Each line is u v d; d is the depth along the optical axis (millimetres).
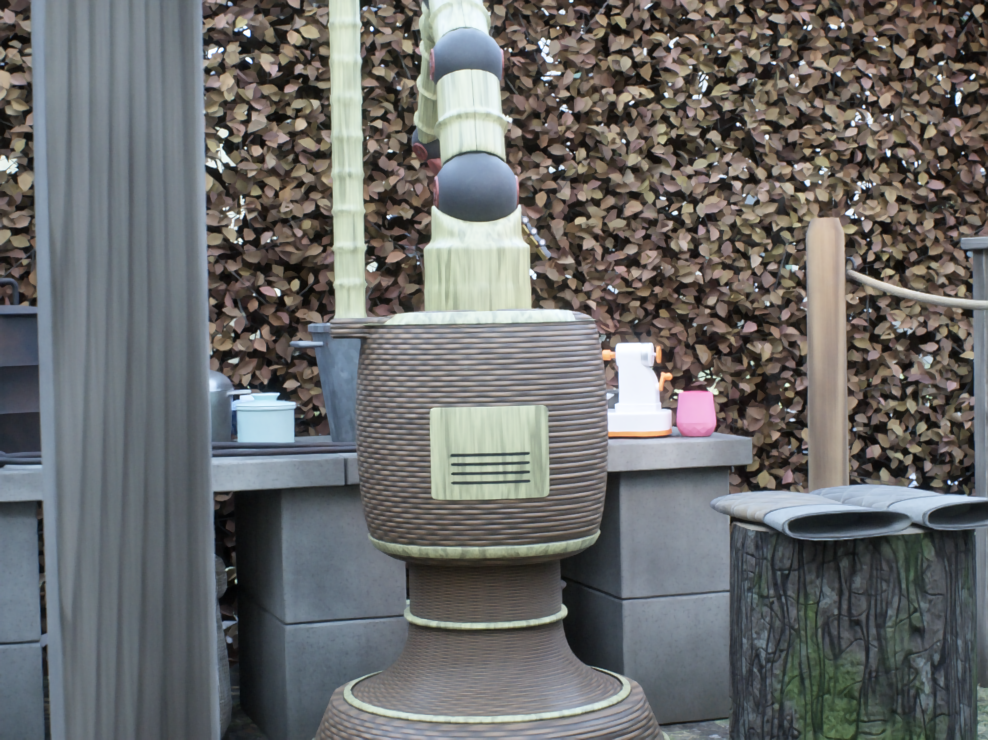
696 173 4370
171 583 708
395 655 3181
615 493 3330
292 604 3126
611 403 3595
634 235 4009
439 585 2682
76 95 693
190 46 706
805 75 4127
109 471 700
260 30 3777
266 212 3841
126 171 699
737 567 2502
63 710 699
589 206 4055
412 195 3887
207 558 713
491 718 2578
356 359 3277
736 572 2507
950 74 4296
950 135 4291
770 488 4308
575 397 2630
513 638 2671
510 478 2584
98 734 701
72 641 697
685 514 3350
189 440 709
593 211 3985
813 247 3056
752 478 4146
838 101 4176
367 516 2714
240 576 3490
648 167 3999
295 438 3550
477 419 2576
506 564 2635
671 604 3342
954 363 4309
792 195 4375
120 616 702
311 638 3134
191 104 706
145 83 701
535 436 2590
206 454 712
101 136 696
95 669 700
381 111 3846
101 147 696
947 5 4229
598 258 3998
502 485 2584
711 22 4077
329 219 4101
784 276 4183
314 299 3820
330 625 3144
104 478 699
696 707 3362
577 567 3522
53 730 738
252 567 3373
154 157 703
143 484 704
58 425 694
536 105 3951
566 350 2627
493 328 2592
